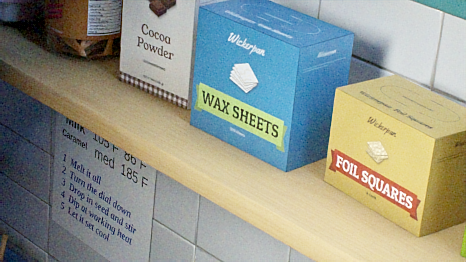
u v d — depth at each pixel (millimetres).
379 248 967
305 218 1004
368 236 984
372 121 1008
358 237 981
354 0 1193
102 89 1227
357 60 1208
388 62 1177
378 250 964
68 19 1276
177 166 1093
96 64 1290
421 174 973
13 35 1351
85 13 1270
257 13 1112
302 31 1075
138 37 1217
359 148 1027
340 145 1046
